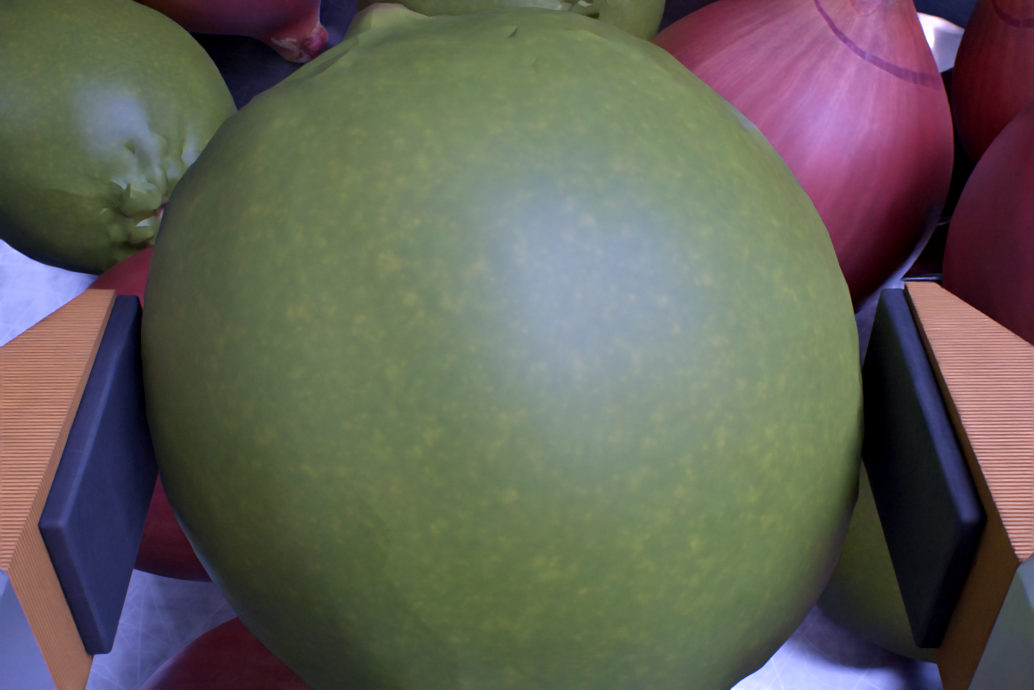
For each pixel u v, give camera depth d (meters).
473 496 0.093
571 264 0.094
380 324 0.093
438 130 0.096
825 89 0.237
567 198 0.095
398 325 0.093
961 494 0.097
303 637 0.106
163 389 0.105
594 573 0.096
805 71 0.237
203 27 0.289
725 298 0.097
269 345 0.095
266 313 0.096
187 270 0.102
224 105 0.266
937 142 0.248
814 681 0.289
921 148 0.244
